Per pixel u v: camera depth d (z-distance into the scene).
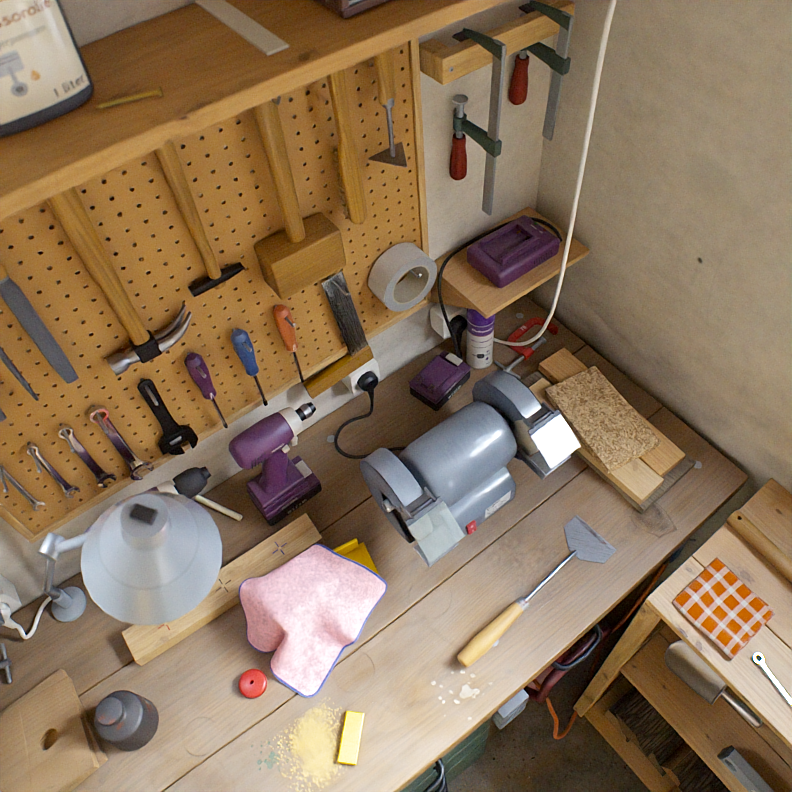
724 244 1.067
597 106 1.140
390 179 1.069
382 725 1.030
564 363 1.405
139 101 0.612
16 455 0.938
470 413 1.161
